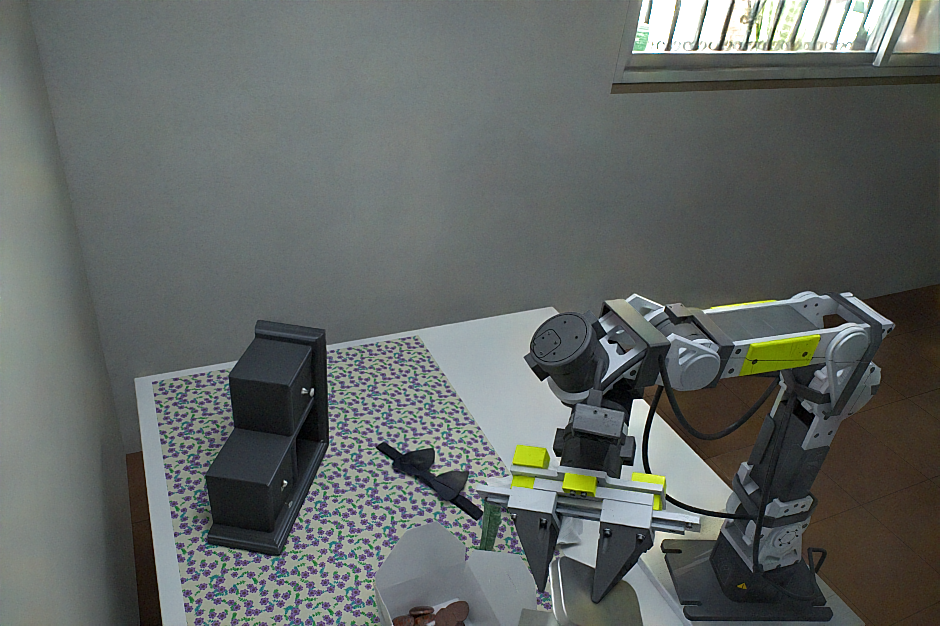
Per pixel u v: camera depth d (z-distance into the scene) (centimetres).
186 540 100.5
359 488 111.8
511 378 139.7
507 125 205.2
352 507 108.4
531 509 64.0
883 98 267.9
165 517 103.6
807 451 82.5
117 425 196.7
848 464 237.2
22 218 92.3
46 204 119.7
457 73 190.2
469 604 94.2
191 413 122.3
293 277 201.9
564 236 237.0
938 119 288.9
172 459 113.0
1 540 56.1
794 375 80.4
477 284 232.0
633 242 252.2
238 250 190.5
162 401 124.1
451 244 219.1
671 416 249.3
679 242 262.4
